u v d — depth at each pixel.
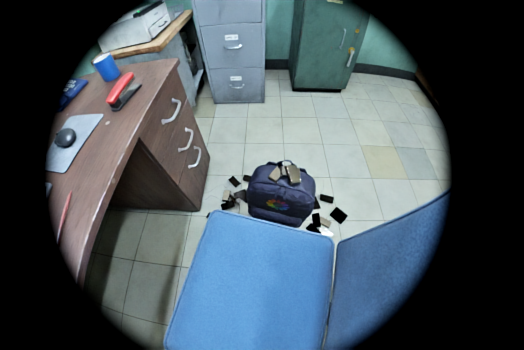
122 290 0.876
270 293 0.479
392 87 1.717
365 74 1.850
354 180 1.163
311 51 1.323
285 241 0.553
